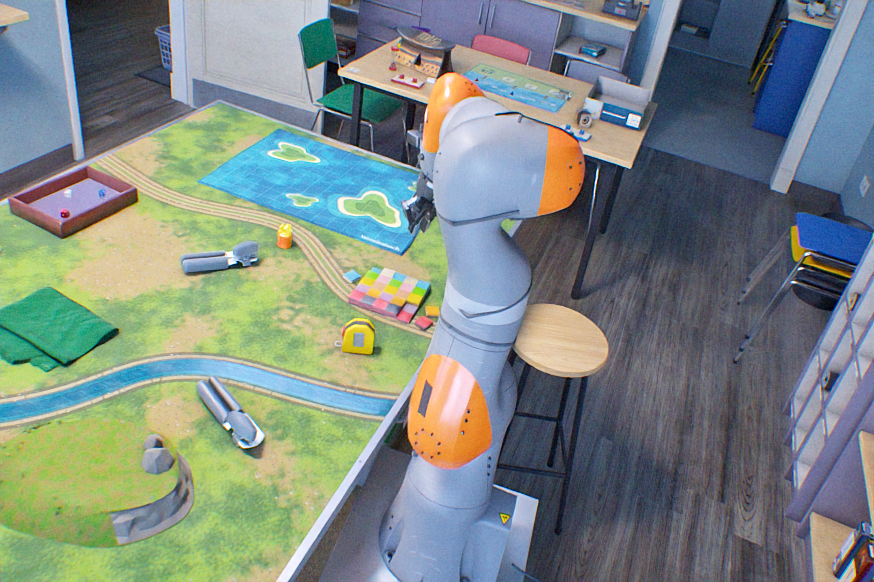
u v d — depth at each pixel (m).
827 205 5.109
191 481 1.261
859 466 2.393
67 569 1.103
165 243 1.837
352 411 1.466
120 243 1.806
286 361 1.555
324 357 1.584
